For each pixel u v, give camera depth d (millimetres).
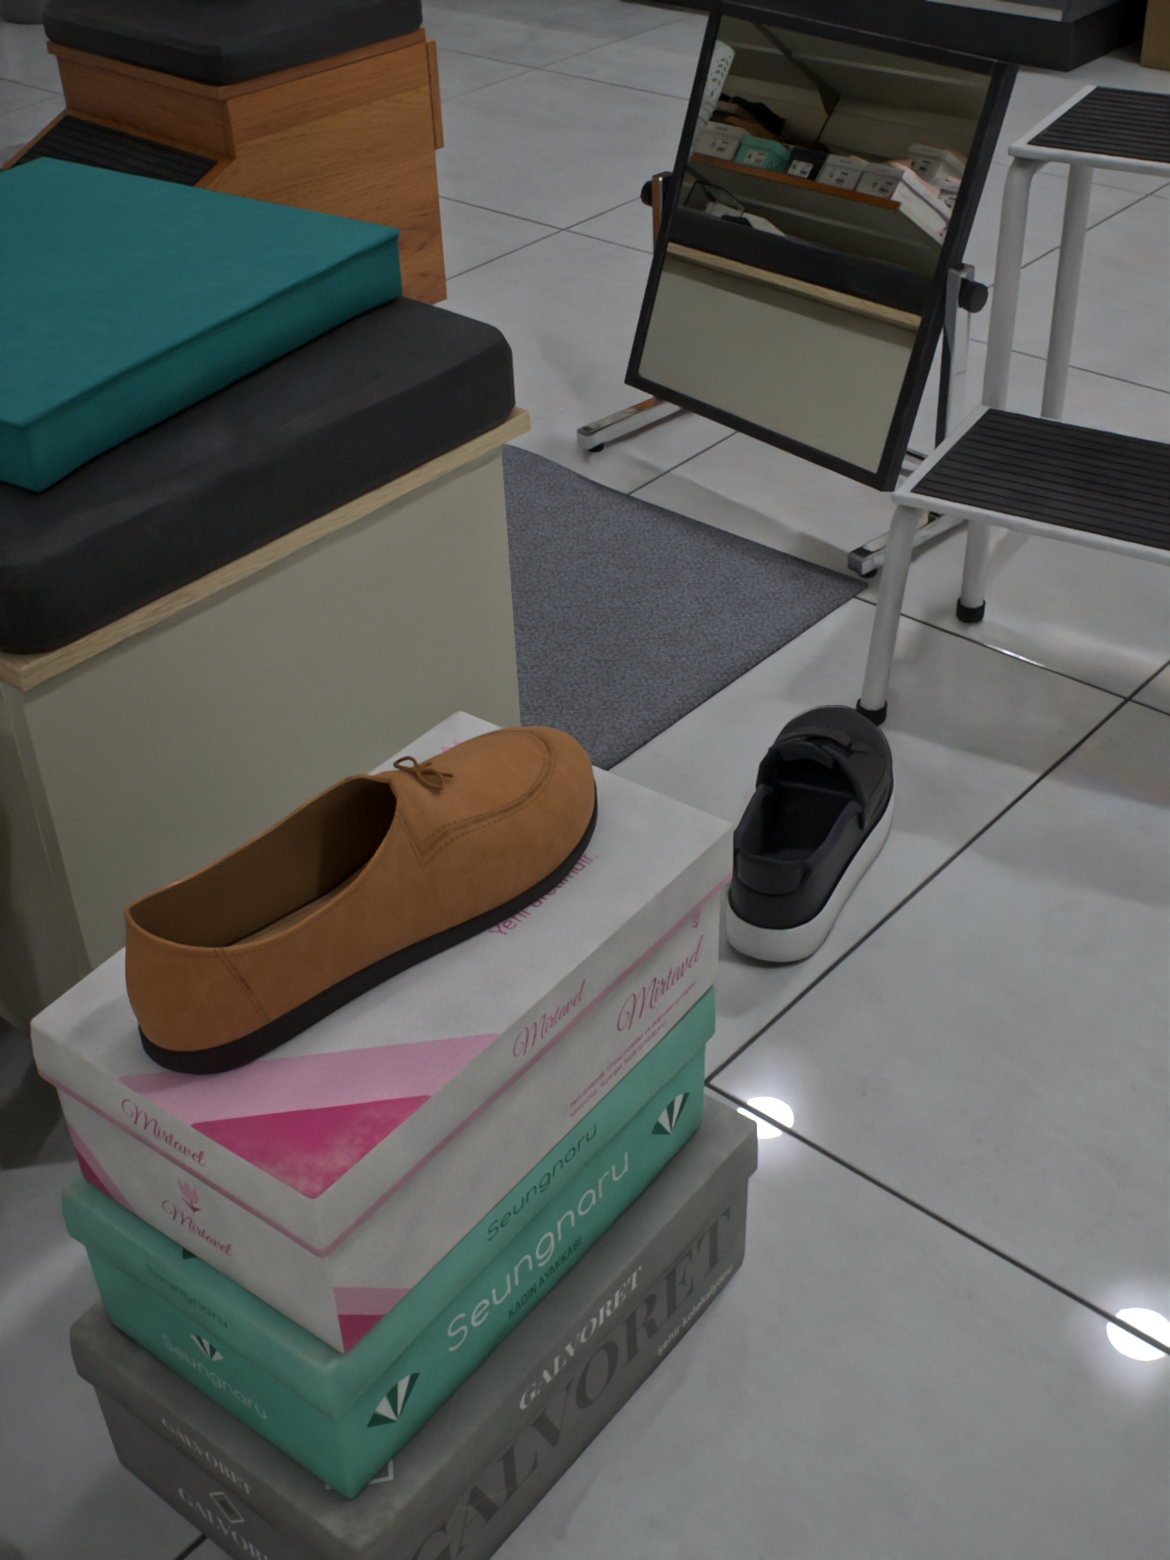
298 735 1182
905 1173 1180
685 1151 1037
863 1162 1189
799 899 1314
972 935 1364
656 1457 1020
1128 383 2135
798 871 1301
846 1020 1296
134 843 1107
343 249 1177
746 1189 1081
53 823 1053
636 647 1697
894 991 1318
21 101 3260
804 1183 1176
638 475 1991
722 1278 1100
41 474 1006
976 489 1466
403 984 838
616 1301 980
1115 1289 1101
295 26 2051
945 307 1714
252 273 1148
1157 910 1379
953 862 1434
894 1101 1231
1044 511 1432
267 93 2065
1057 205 2628
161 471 1035
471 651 1286
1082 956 1341
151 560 1023
